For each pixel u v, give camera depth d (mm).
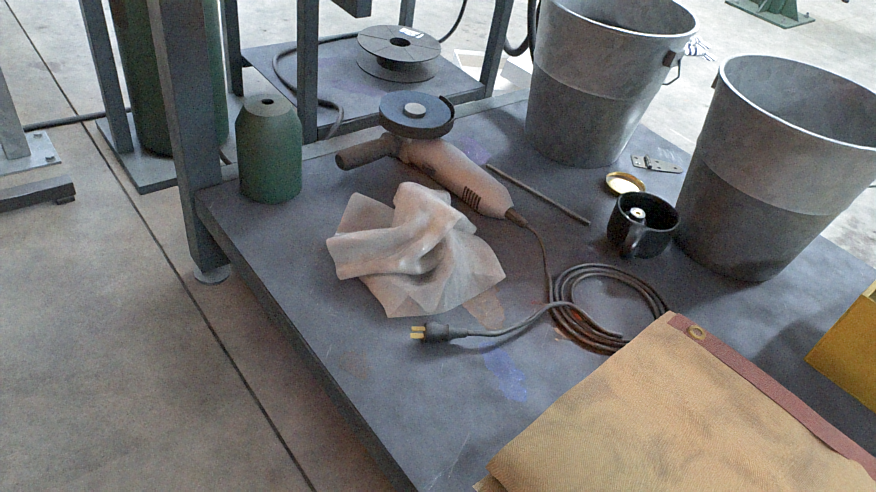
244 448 775
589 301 802
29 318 869
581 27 876
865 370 726
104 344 857
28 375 802
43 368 813
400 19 1603
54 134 1197
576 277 834
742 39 2325
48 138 1175
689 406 604
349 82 1337
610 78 912
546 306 762
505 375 688
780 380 750
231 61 1347
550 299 783
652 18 1036
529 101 1057
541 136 1042
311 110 1145
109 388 807
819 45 2428
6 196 990
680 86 1882
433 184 944
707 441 579
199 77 744
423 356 689
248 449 775
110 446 749
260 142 772
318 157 948
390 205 887
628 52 876
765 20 2554
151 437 766
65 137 1196
